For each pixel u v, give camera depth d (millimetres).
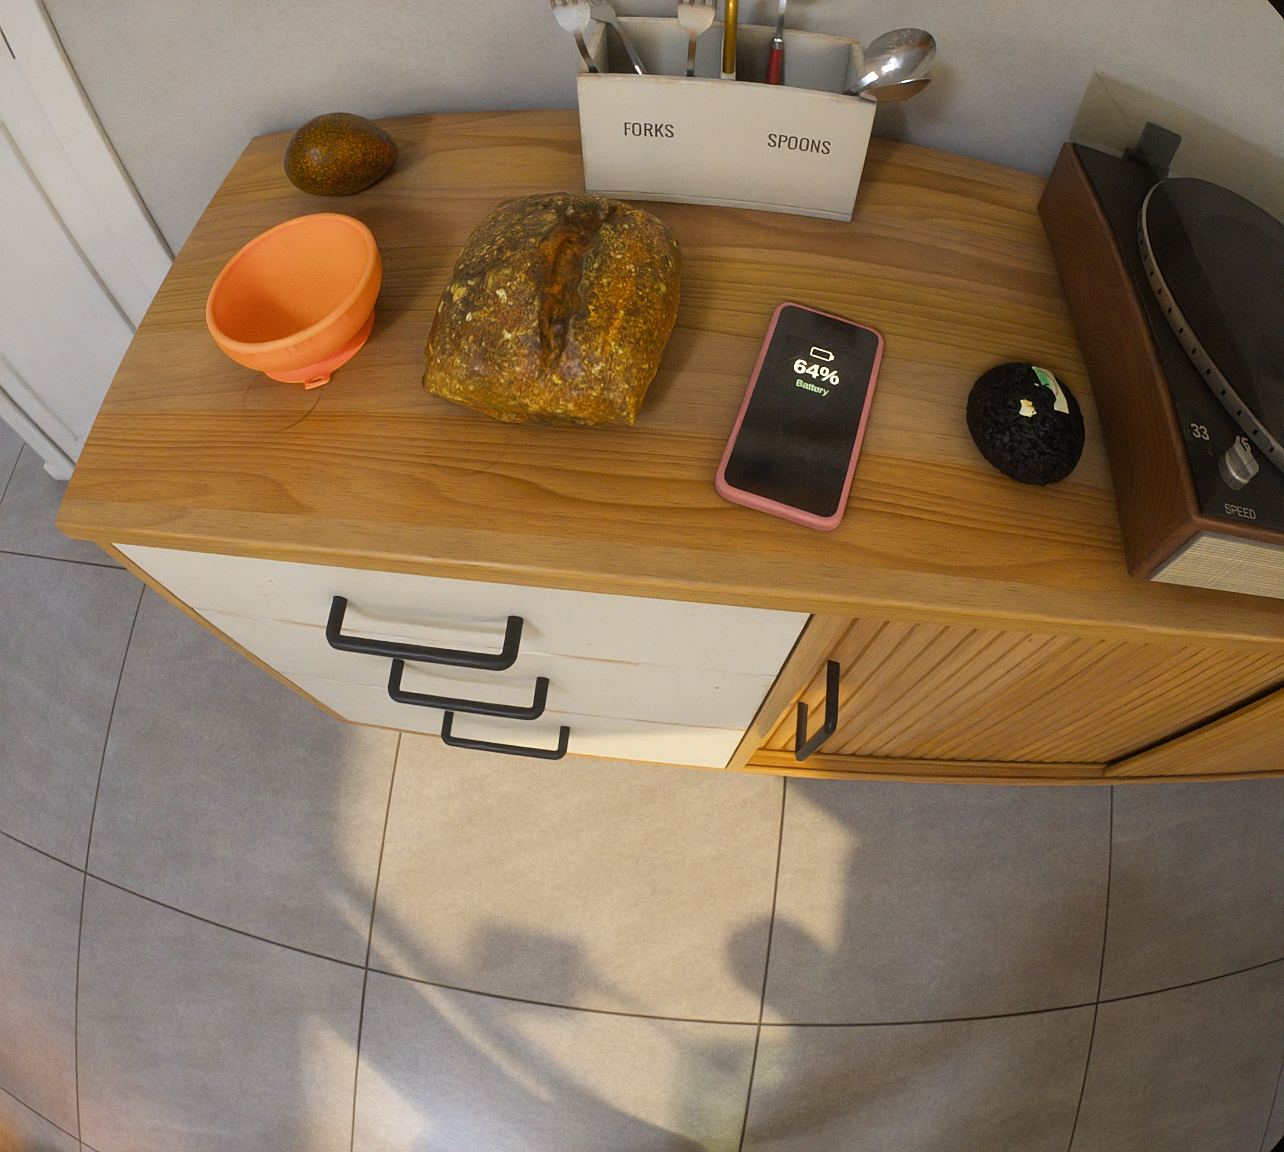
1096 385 446
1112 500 440
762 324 495
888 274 513
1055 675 621
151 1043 985
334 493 456
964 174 564
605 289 410
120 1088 940
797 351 472
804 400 458
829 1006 1022
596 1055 1007
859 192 549
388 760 1190
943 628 554
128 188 678
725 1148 936
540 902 1102
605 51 496
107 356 1017
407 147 590
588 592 474
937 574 424
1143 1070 905
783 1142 935
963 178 561
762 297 504
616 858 1126
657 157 504
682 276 513
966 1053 969
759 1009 1027
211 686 1242
